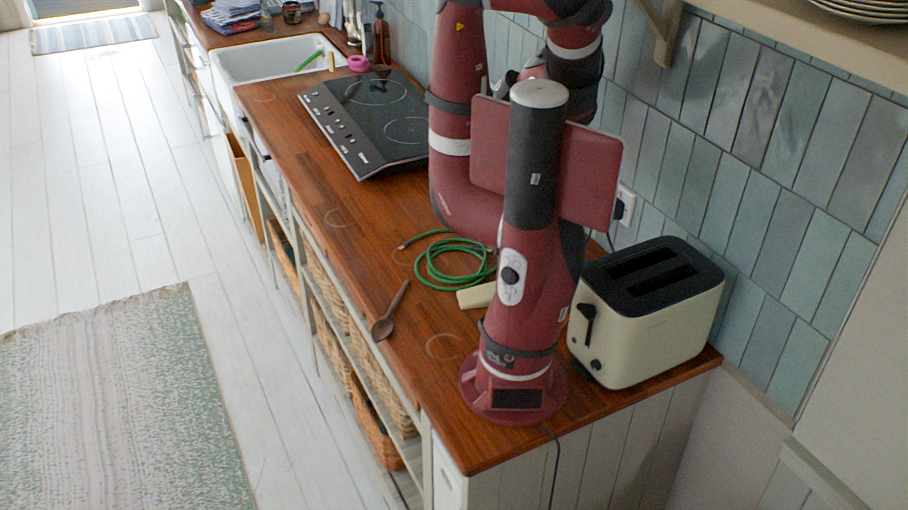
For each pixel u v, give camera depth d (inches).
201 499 83.78
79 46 196.18
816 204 43.67
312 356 99.02
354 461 88.66
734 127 47.90
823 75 40.80
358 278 62.48
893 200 39.05
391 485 76.30
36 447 89.42
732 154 48.86
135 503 83.27
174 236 126.21
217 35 109.00
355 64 97.39
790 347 48.79
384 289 61.32
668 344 50.61
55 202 134.46
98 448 89.45
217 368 100.95
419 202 72.33
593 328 50.21
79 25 209.27
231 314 110.03
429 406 51.00
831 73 40.34
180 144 153.04
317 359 96.63
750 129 46.70
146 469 87.04
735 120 47.64
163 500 83.61
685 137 52.39
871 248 41.07
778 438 52.58
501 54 73.43
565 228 45.40
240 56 106.60
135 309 110.27
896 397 42.56
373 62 101.27
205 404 95.35
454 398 51.63
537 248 43.11
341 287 69.48
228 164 122.23
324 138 82.99
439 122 45.67
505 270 44.27
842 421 46.75
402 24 95.06
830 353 45.91
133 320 108.26
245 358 102.57
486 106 41.97
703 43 48.30
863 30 30.73
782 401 50.86
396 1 94.71
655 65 53.15
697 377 56.76
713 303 50.64
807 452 50.07
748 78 45.69
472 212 47.39
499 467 49.65
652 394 53.16
